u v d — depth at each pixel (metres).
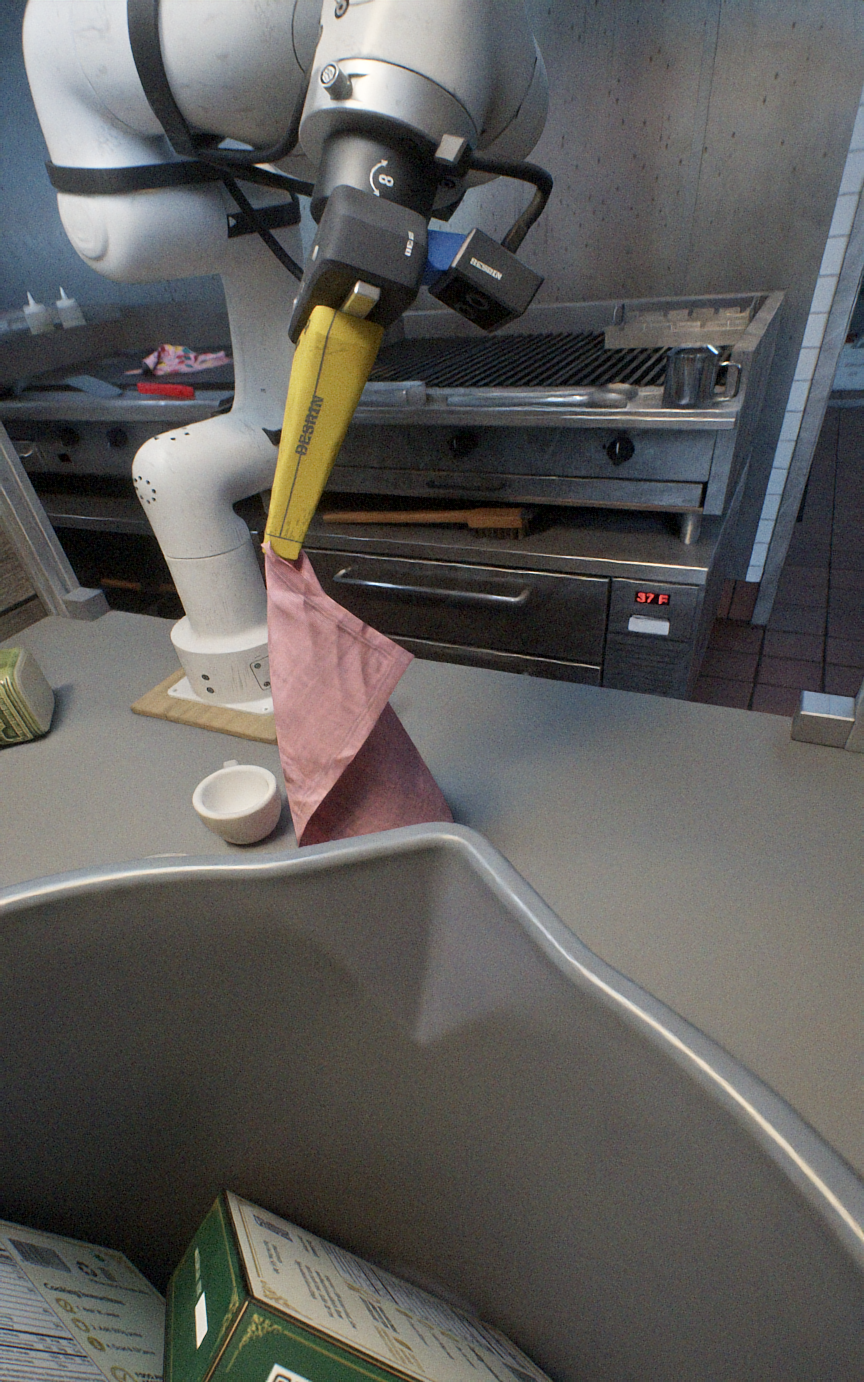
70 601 0.914
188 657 0.677
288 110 0.354
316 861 0.198
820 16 1.295
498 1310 0.287
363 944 0.208
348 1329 0.188
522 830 0.546
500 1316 0.287
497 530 1.378
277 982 0.222
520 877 0.186
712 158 1.490
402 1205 0.293
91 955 0.210
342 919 0.204
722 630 2.108
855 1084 0.372
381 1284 0.259
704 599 1.265
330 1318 0.190
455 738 0.649
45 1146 0.242
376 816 0.442
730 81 1.405
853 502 2.821
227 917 0.206
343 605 1.586
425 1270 0.311
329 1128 0.274
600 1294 0.216
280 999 0.228
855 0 1.259
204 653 0.663
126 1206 0.275
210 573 0.628
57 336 2.015
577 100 1.519
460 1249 0.287
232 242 0.491
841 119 1.375
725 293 1.631
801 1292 0.129
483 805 0.573
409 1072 0.233
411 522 1.438
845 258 1.496
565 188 1.627
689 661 1.341
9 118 2.067
